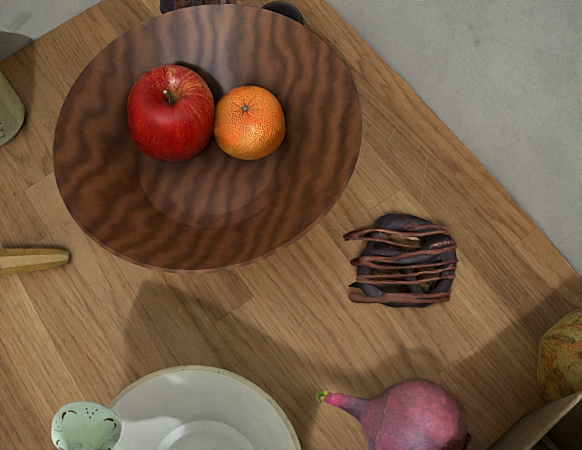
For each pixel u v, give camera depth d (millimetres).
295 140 565
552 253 533
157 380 453
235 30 569
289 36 555
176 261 484
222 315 532
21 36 644
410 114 590
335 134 526
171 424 485
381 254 526
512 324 514
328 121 537
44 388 518
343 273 539
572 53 384
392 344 515
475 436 483
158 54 573
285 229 494
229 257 484
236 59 580
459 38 487
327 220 557
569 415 409
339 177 498
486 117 522
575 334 435
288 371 512
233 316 531
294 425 496
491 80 484
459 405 493
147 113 510
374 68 611
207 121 531
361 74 610
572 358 424
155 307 538
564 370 427
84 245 563
